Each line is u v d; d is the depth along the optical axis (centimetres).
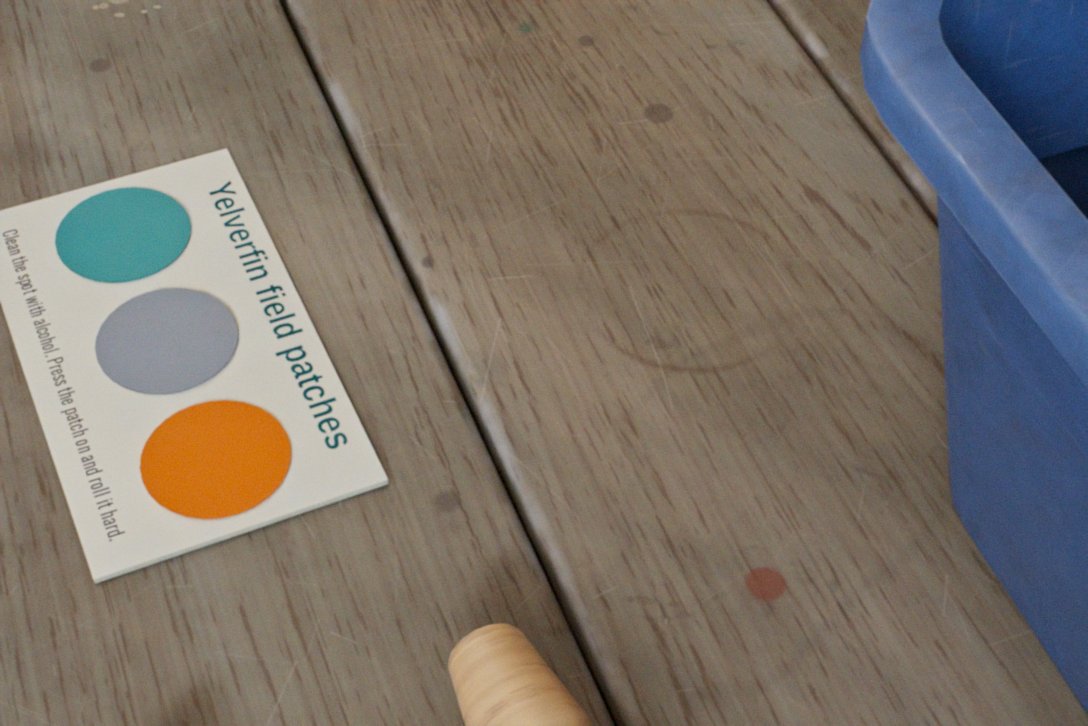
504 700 37.3
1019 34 36.9
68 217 49.6
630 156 52.0
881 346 47.2
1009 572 40.9
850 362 46.8
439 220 50.1
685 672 40.5
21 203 50.3
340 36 55.5
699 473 44.3
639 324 47.6
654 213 50.5
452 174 51.4
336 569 42.2
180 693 39.9
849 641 41.1
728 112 53.4
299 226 49.9
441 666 40.5
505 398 45.8
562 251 49.4
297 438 44.6
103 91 53.6
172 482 43.5
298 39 57.0
